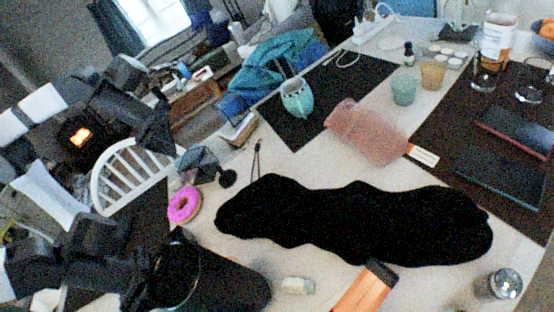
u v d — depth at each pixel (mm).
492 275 142
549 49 326
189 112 2739
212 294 179
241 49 2467
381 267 162
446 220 233
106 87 345
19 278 141
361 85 603
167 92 2154
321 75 739
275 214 369
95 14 2700
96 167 648
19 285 138
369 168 395
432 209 251
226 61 3076
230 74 3231
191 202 470
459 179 291
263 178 439
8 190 1259
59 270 181
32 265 156
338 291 251
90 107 3060
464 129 352
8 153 262
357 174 396
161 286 174
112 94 349
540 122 268
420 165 347
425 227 243
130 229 505
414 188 323
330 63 779
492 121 321
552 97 281
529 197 201
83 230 236
